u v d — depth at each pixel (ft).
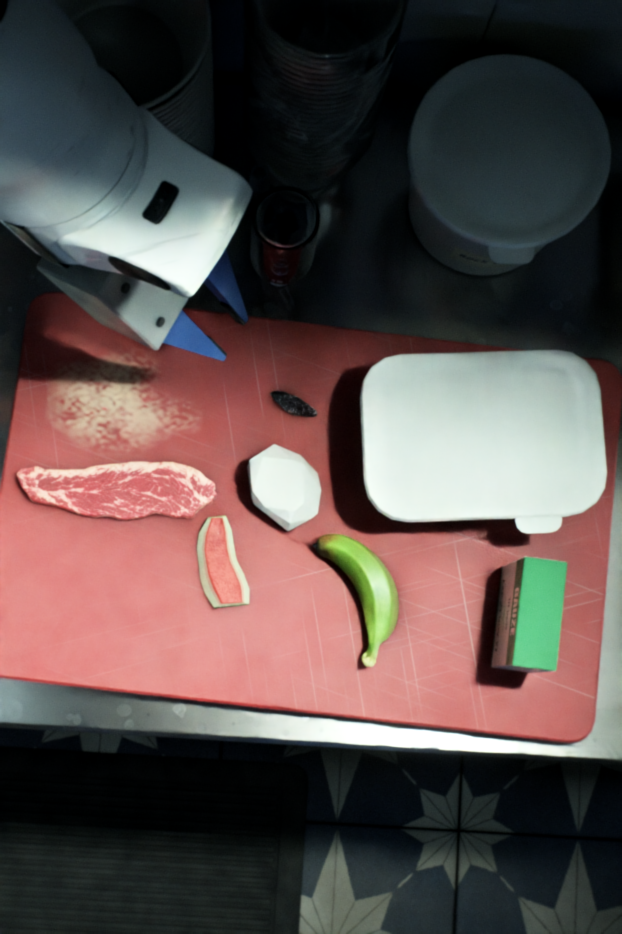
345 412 3.521
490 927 5.806
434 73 3.664
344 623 3.440
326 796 5.852
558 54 3.512
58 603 3.410
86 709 3.446
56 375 3.496
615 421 3.554
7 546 3.425
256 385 3.519
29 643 3.392
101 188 2.190
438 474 3.262
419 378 3.296
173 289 2.282
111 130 2.167
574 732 3.429
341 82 2.874
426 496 3.255
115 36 3.057
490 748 3.484
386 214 3.681
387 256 3.664
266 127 3.209
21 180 2.083
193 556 3.445
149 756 5.835
